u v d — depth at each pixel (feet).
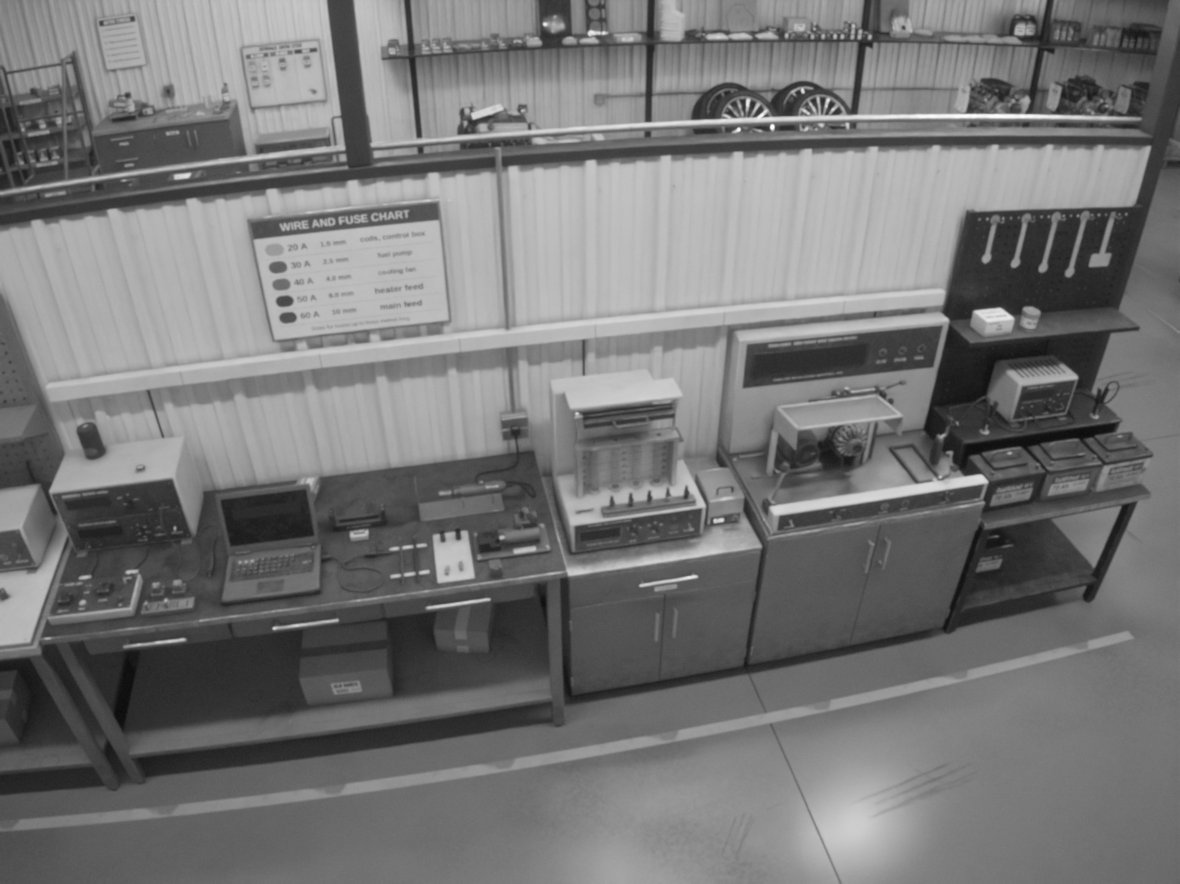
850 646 12.846
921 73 32.436
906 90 32.739
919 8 30.891
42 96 25.551
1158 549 14.384
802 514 10.788
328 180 9.269
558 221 10.156
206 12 26.410
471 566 9.998
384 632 11.534
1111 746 11.186
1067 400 12.248
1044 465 11.649
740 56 30.843
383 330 10.493
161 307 9.717
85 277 9.313
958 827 10.360
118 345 9.866
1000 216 11.071
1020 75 33.179
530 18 28.726
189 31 26.571
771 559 11.115
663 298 10.937
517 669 11.747
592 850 10.282
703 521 10.972
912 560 11.719
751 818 10.599
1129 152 11.048
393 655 11.936
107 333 9.752
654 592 11.021
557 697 11.389
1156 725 11.410
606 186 10.025
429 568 10.000
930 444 12.341
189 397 10.421
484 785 11.025
